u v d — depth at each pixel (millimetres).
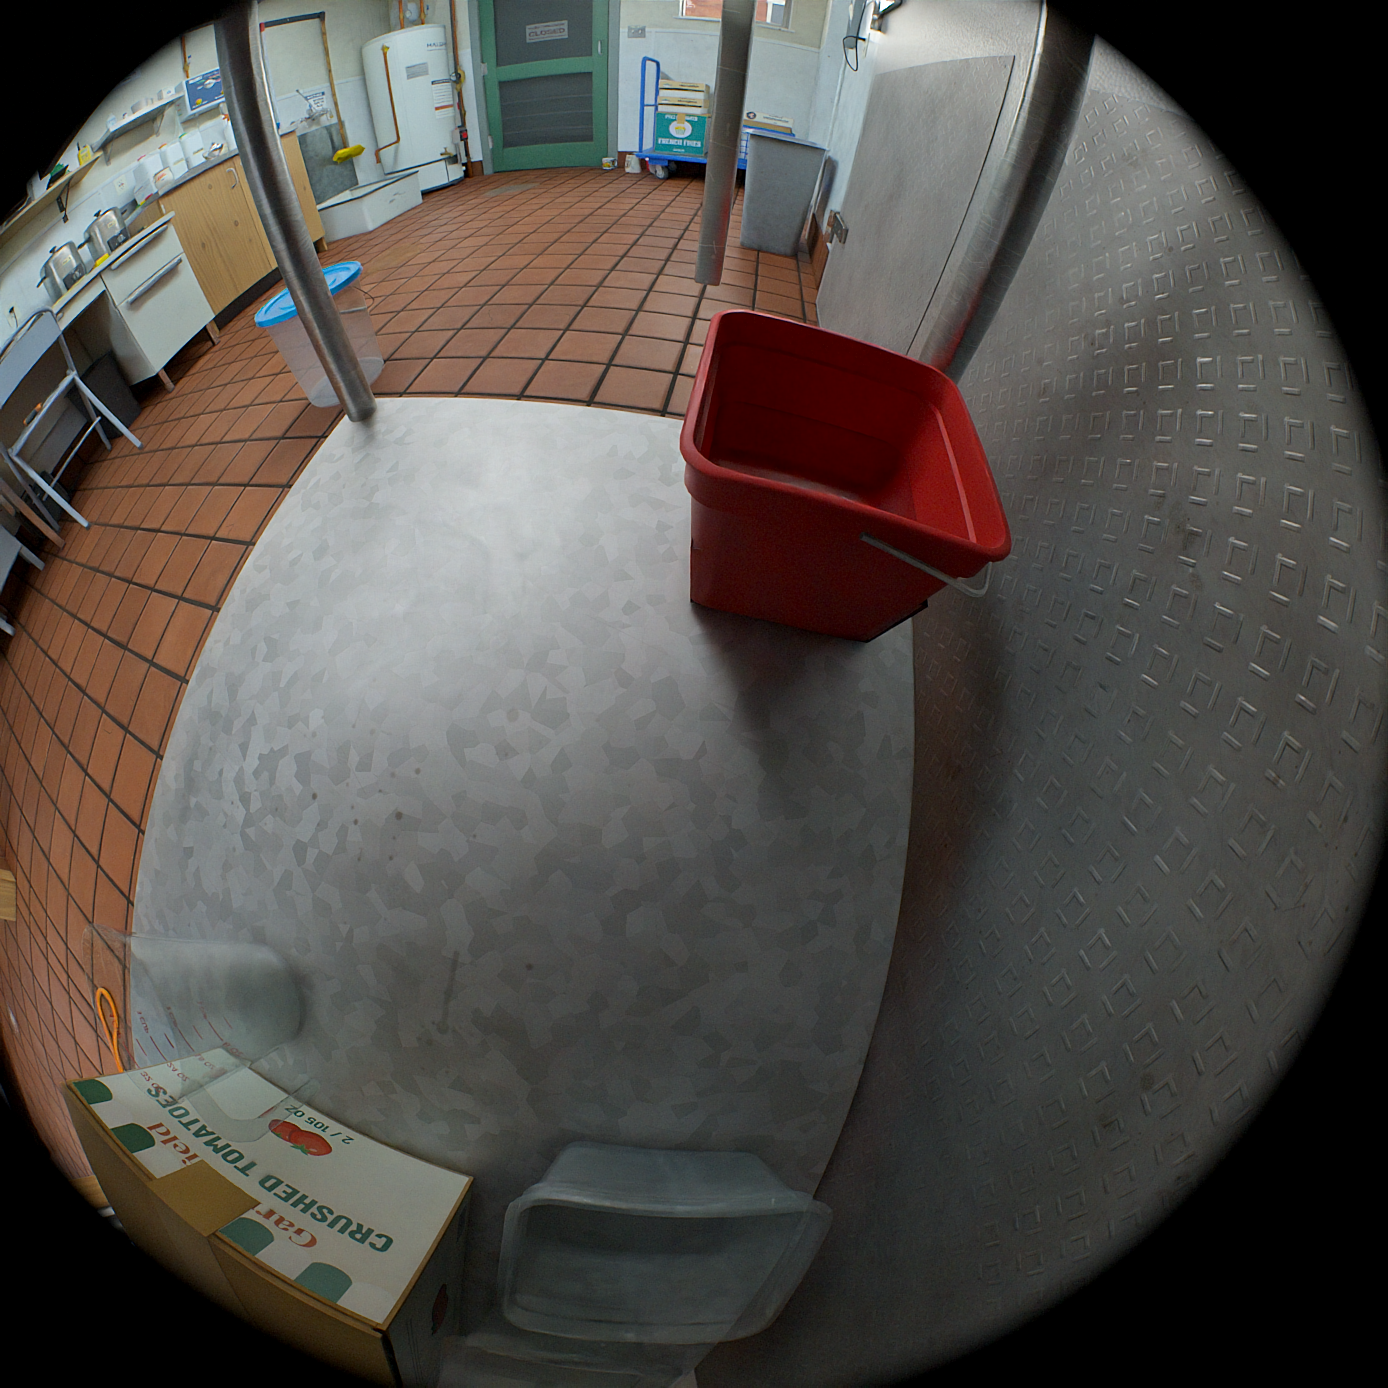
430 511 406
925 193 347
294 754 312
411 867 286
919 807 384
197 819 280
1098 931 141
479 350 956
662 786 316
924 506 302
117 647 625
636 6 812
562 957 268
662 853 298
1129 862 138
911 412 312
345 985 245
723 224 286
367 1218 101
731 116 188
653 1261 149
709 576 317
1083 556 218
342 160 1416
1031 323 246
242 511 760
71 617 653
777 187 1050
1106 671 190
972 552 203
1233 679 91
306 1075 205
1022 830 238
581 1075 232
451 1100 216
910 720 337
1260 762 66
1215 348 67
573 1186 189
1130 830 144
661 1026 249
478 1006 250
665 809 309
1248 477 72
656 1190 189
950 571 228
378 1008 241
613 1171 197
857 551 244
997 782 281
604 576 380
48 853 406
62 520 825
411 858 288
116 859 454
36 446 614
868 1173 194
